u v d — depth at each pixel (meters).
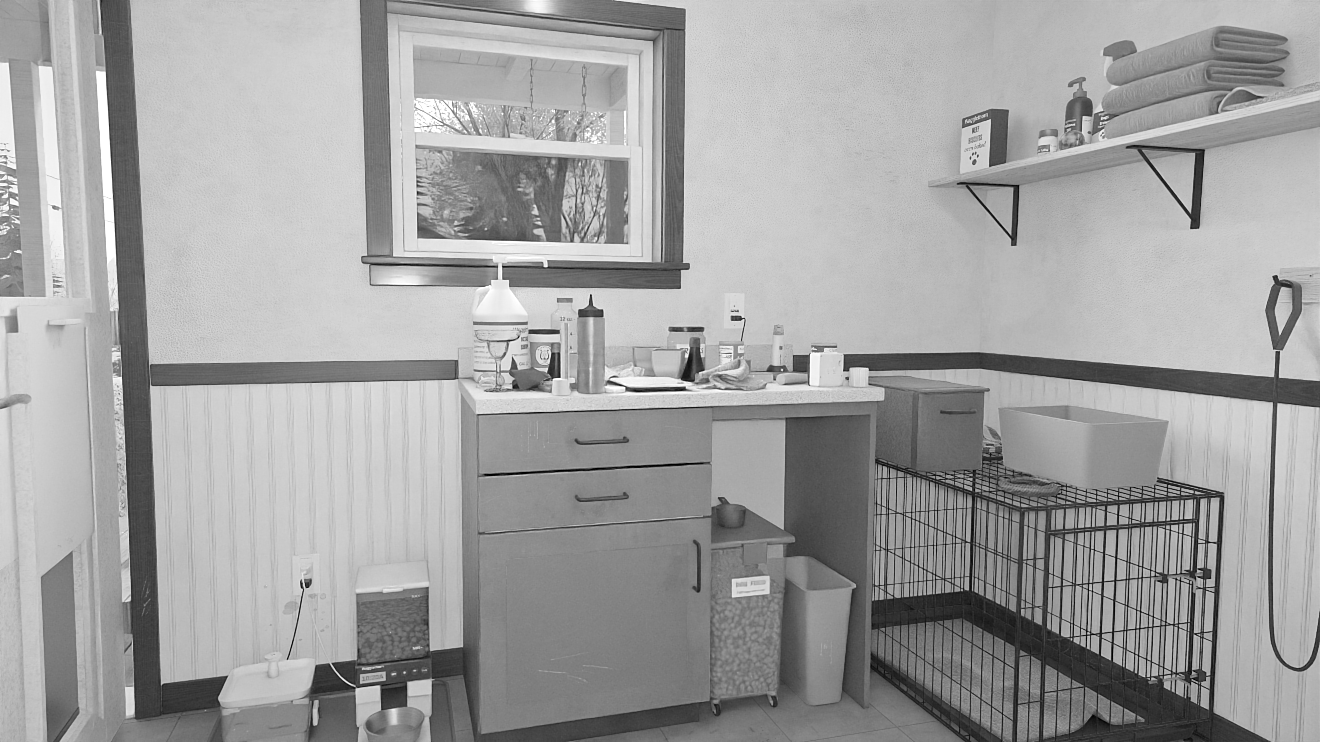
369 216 2.307
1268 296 1.990
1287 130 1.911
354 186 2.307
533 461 1.957
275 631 2.340
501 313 2.251
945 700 2.312
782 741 2.130
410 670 2.185
